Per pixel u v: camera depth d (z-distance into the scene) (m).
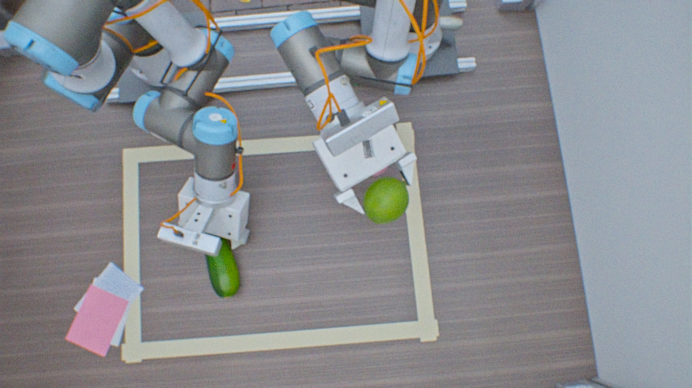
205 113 0.654
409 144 0.887
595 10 0.722
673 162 0.580
